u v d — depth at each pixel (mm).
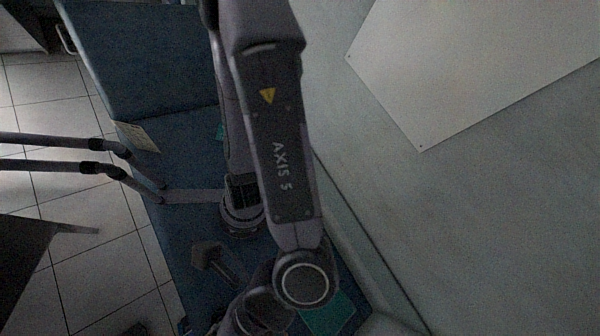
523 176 272
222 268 196
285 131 132
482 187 318
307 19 487
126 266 1097
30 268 765
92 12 760
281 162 137
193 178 744
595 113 207
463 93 288
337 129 556
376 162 484
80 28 736
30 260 761
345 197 657
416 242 478
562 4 196
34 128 1233
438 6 273
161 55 846
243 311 171
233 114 241
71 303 975
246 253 693
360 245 673
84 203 1155
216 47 184
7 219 671
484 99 272
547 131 239
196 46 918
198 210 703
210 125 860
